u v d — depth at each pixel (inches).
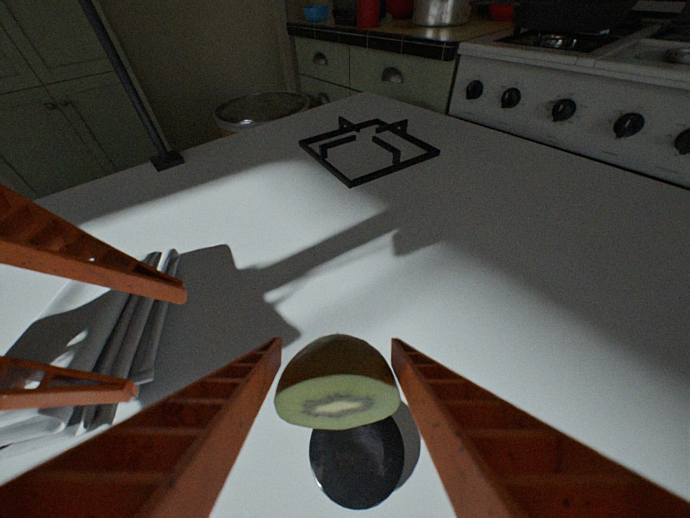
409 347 4.98
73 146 63.88
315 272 14.75
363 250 15.70
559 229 16.07
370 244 16.00
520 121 28.91
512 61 26.29
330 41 41.88
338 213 18.15
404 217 17.53
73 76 57.98
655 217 16.37
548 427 2.57
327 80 48.45
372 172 20.44
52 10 51.87
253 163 23.48
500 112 29.94
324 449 8.95
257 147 25.57
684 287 12.93
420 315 12.65
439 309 12.82
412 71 35.56
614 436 9.12
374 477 8.39
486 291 13.37
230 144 26.34
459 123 27.01
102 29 17.55
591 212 16.97
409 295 13.44
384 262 14.99
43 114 58.36
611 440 9.05
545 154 22.09
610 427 9.30
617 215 16.66
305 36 45.38
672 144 21.57
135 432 2.48
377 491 8.21
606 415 9.55
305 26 44.27
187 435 2.46
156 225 18.27
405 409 10.03
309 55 48.82
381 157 23.06
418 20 37.63
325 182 20.83
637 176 19.38
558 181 19.42
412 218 17.42
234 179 21.82
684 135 20.42
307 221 17.74
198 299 13.91
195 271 15.24
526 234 15.92
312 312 13.06
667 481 8.26
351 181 19.75
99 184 22.42
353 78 43.70
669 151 21.88
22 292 14.82
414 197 18.94
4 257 4.76
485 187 19.35
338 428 5.69
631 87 21.78
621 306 12.43
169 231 17.76
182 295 5.33
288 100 50.05
